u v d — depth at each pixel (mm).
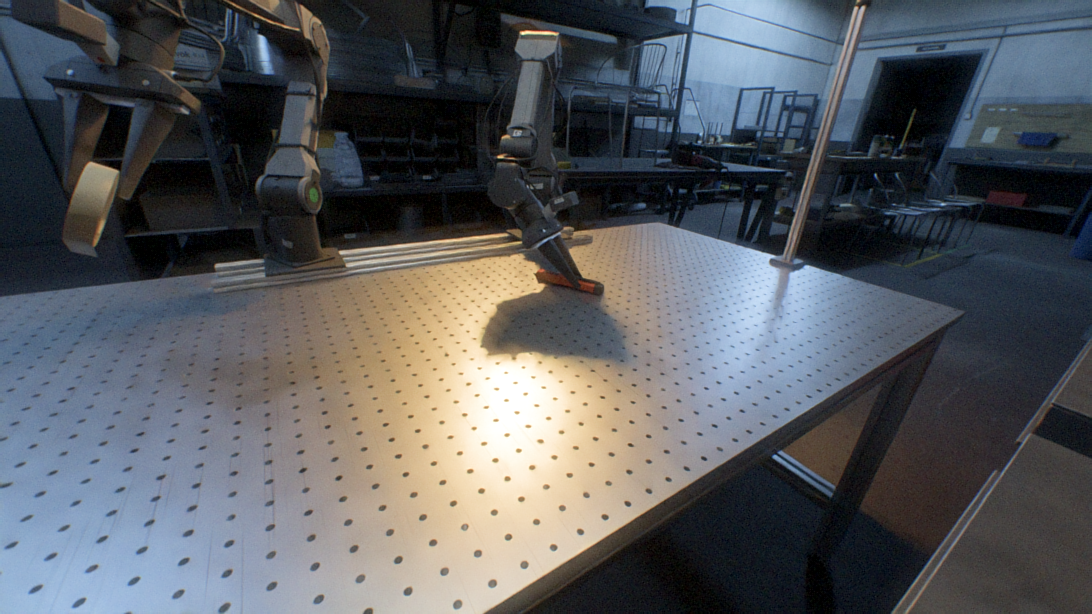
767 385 520
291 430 404
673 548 1108
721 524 1184
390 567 287
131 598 261
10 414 405
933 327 711
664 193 5275
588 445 406
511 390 483
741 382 523
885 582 1053
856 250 4187
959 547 199
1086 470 251
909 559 1115
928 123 10072
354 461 373
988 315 2757
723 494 1282
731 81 6413
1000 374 2049
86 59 436
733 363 565
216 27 2665
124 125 2353
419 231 3836
